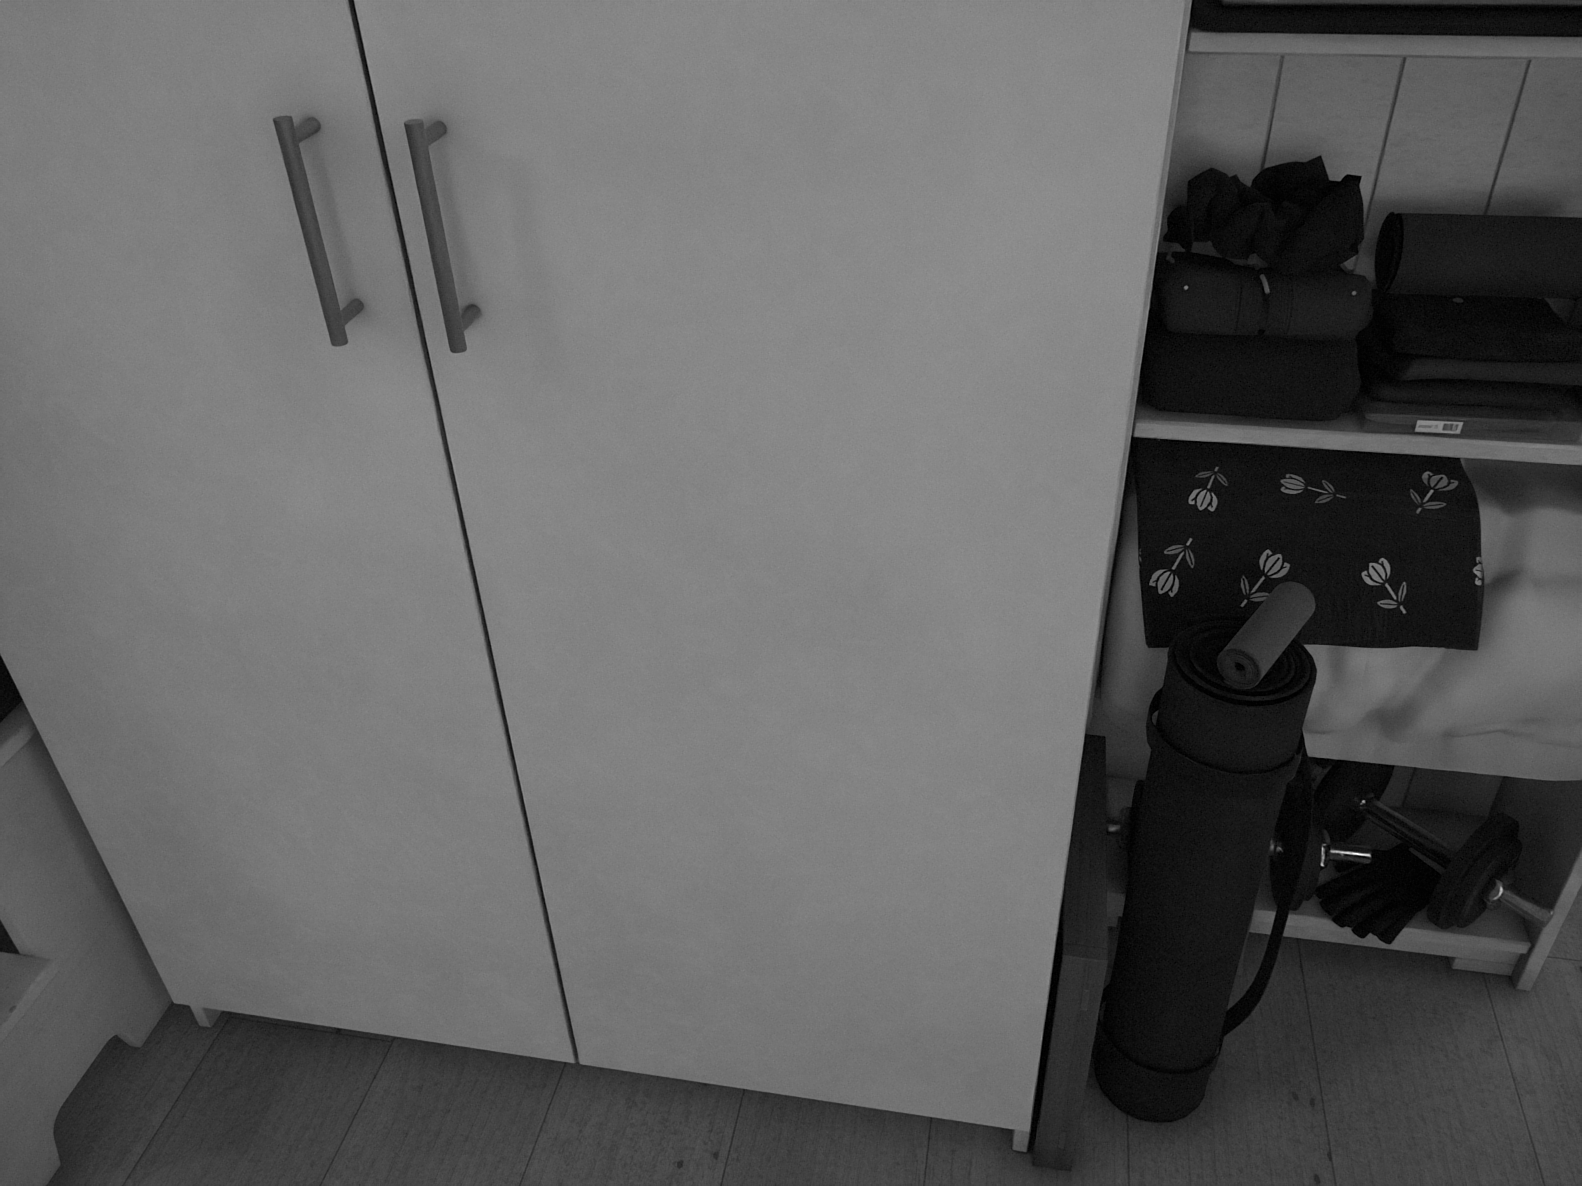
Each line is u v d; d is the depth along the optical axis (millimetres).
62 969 1445
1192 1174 1423
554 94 827
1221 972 1325
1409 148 1274
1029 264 835
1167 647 1307
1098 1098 1501
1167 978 1330
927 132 798
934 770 1108
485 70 826
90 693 1252
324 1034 1601
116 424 1050
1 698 1313
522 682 1137
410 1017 1481
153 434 1049
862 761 1118
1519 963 1598
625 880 1269
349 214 902
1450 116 1250
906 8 759
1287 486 1299
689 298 892
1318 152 1291
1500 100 1234
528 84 826
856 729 1097
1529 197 1280
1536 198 1279
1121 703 1410
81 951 1473
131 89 878
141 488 1086
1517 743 1370
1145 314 1189
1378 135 1272
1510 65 1216
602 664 1107
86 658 1223
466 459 1007
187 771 1294
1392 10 1024
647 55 802
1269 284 1191
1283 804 1618
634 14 789
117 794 1337
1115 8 738
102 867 1495
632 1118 1497
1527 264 1190
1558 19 990
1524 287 1206
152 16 845
